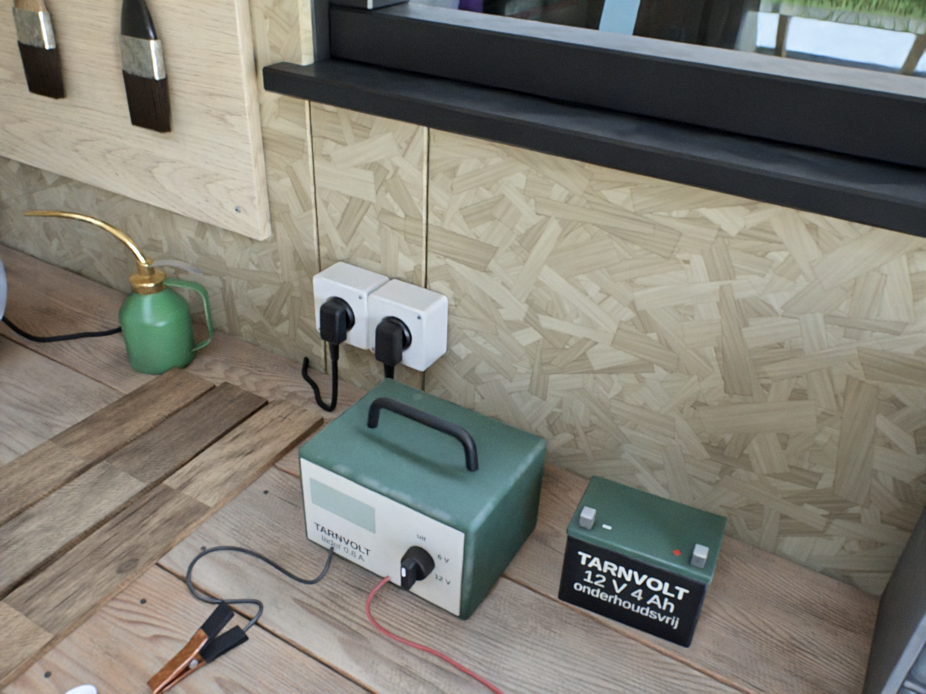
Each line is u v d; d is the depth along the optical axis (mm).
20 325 1008
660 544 613
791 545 719
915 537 619
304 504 680
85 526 709
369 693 593
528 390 798
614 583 633
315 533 689
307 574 685
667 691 603
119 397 888
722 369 674
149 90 820
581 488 791
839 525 685
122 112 893
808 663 629
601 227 673
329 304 810
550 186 680
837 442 650
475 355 814
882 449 633
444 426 627
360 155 773
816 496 683
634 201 646
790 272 607
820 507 686
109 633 628
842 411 636
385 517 625
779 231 597
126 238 869
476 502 603
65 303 1059
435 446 657
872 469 645
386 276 829
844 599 685
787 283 612
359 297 796
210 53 783
